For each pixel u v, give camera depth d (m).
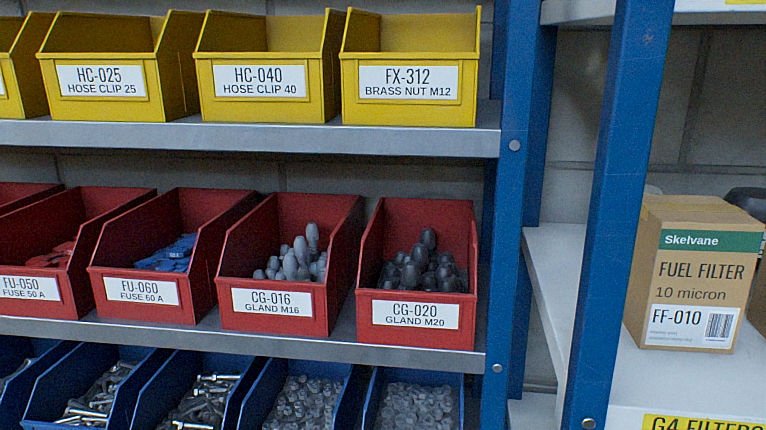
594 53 0.791
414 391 0.926
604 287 0.393
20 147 0.993
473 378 0.964
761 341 0.519
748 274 0.469
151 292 0.695
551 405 0.927
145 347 1.025
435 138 0.559
